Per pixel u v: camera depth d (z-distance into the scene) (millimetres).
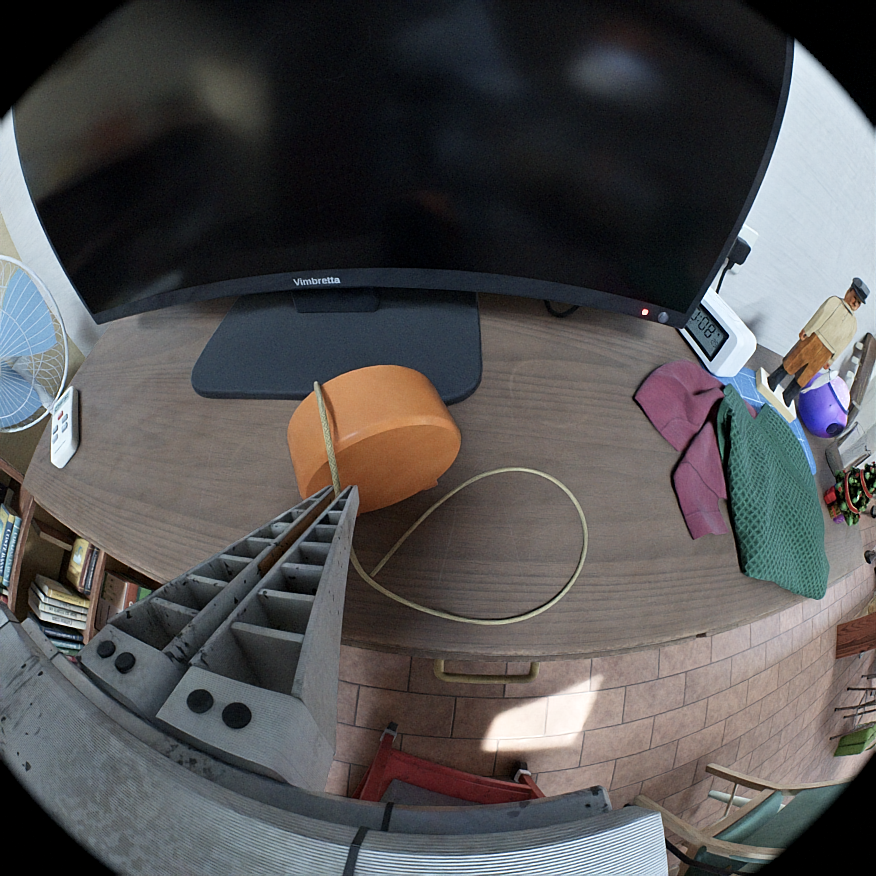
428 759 673
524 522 223
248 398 264
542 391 286
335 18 64
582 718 731
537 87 108
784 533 188
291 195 179
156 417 260
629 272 218
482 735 720
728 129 82
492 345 314
